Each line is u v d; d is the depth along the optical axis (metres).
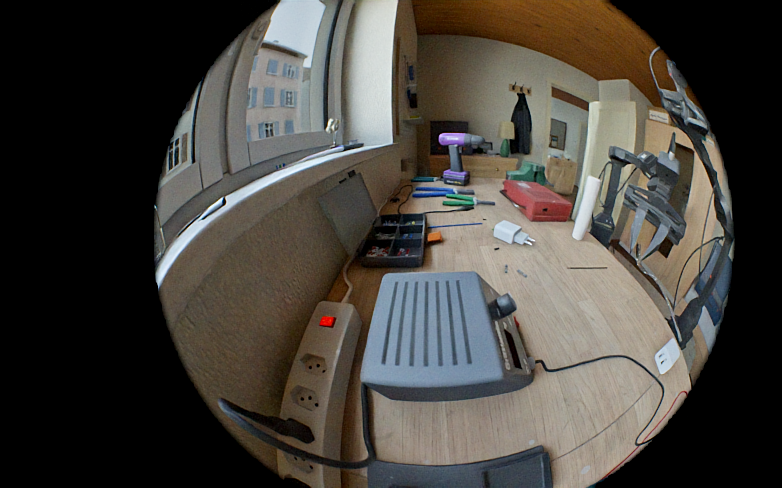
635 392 0.065
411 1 0.458
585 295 0.233
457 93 1.550
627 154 0.293
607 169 1.576
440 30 1.001
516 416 0.106
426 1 0.477
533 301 0.237
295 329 0.163
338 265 0.310
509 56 1.249
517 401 0.121
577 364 0.138
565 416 0.089
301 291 0.192
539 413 0.103
